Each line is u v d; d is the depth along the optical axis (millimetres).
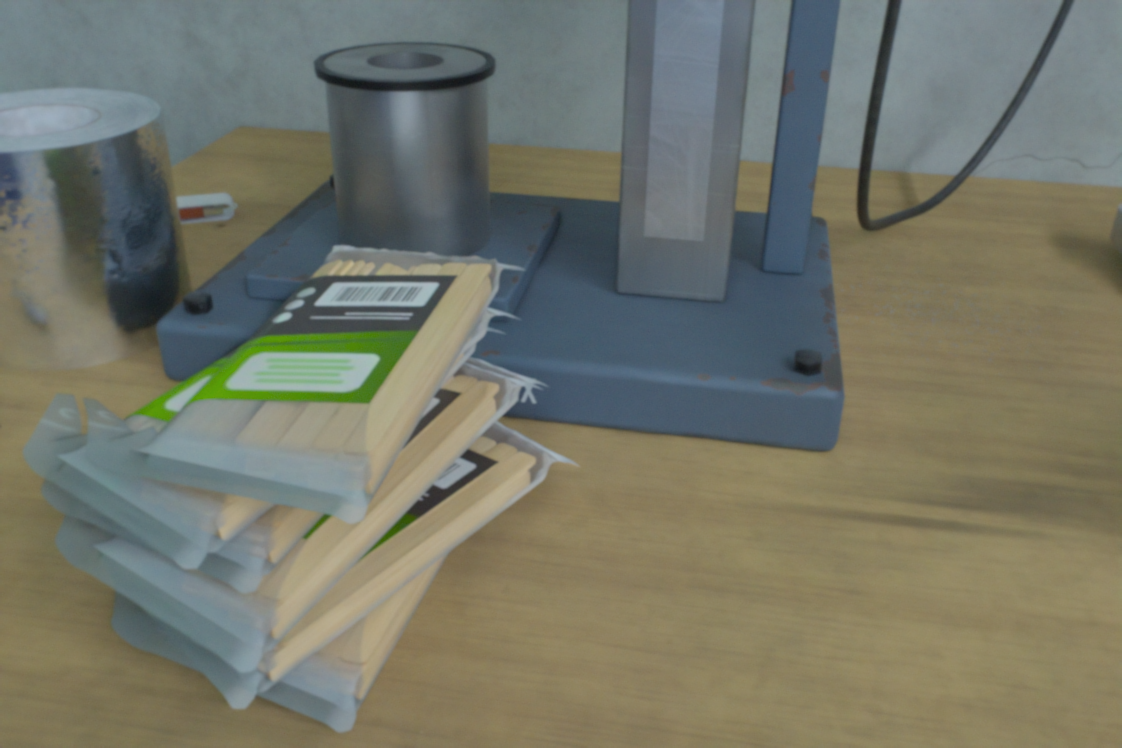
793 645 325
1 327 460
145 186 465
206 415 290
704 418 420
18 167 426
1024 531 377
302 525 293
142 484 283
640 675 313
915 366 486
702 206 449
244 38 786
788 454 419
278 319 340
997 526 379
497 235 508
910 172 739
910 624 334
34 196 433
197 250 595
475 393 357
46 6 803
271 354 318
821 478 405
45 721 294
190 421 288
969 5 686
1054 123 711
